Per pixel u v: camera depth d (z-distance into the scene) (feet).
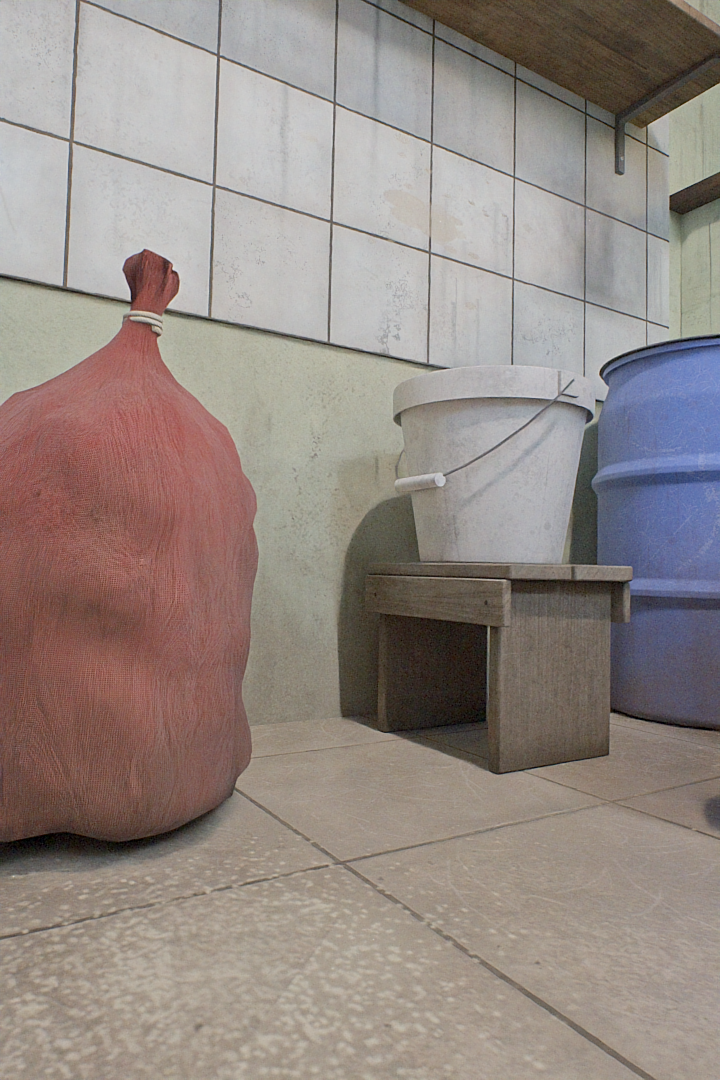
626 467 4.008
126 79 3.292
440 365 4.208
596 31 4.309
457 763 2.944
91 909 1.626
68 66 3.160
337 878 1.821
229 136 3.552
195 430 2.094
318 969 1.403
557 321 4.734
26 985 1.326
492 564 2.824
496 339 4.445
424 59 4.211
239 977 1.369
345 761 2.936
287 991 1.328
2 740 1.742
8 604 1.759
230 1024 1.225
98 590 1.785
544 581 2.948
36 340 3.085
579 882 1.828
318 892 1.739
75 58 3.176
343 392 3.886
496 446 2.919
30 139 3.070
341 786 2.596
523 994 1.334
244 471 3.572
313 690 3.739
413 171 4.145
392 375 4.058
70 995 1.298
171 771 1.880
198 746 1.984
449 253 4.268
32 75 3.081
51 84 3.120
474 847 2.047
